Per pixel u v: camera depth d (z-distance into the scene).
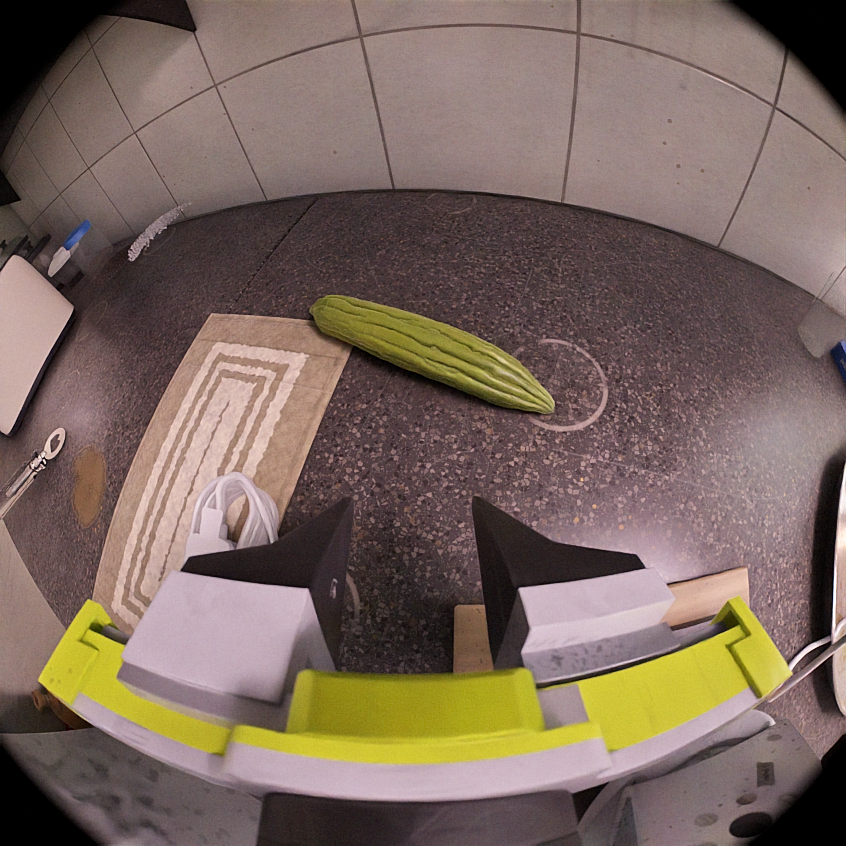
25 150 0.203
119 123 0.245
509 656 0.072
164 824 0.272
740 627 0.057
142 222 0.459
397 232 0.320
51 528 0.228
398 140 0.298
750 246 0.248
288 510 0.212
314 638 0.069
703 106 0.148
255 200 0.406
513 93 0.219
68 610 0.188
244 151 0.326
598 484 0.195
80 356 0.340
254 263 0.334
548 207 0.318
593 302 0.254
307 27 0.170
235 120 0.279
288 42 0.185
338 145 0.313
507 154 0.285
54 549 0.216
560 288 0.263
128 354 0.311
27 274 0.266
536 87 0.207
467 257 0.290
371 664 0.167
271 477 0.220
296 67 0.217
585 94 0.196
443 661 0.164
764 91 0.090
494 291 0.268
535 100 0.220
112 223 0.459
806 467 0.168
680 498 0.182
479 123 0.260
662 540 0.174
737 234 0.246
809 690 0.091
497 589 0.088
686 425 0.201
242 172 0.359
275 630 0.057
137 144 0.292
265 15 0.148
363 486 0.213
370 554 0.195
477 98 0.234
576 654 0.062
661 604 0.061
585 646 0.063
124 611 0.185
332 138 0.305
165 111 0.248
